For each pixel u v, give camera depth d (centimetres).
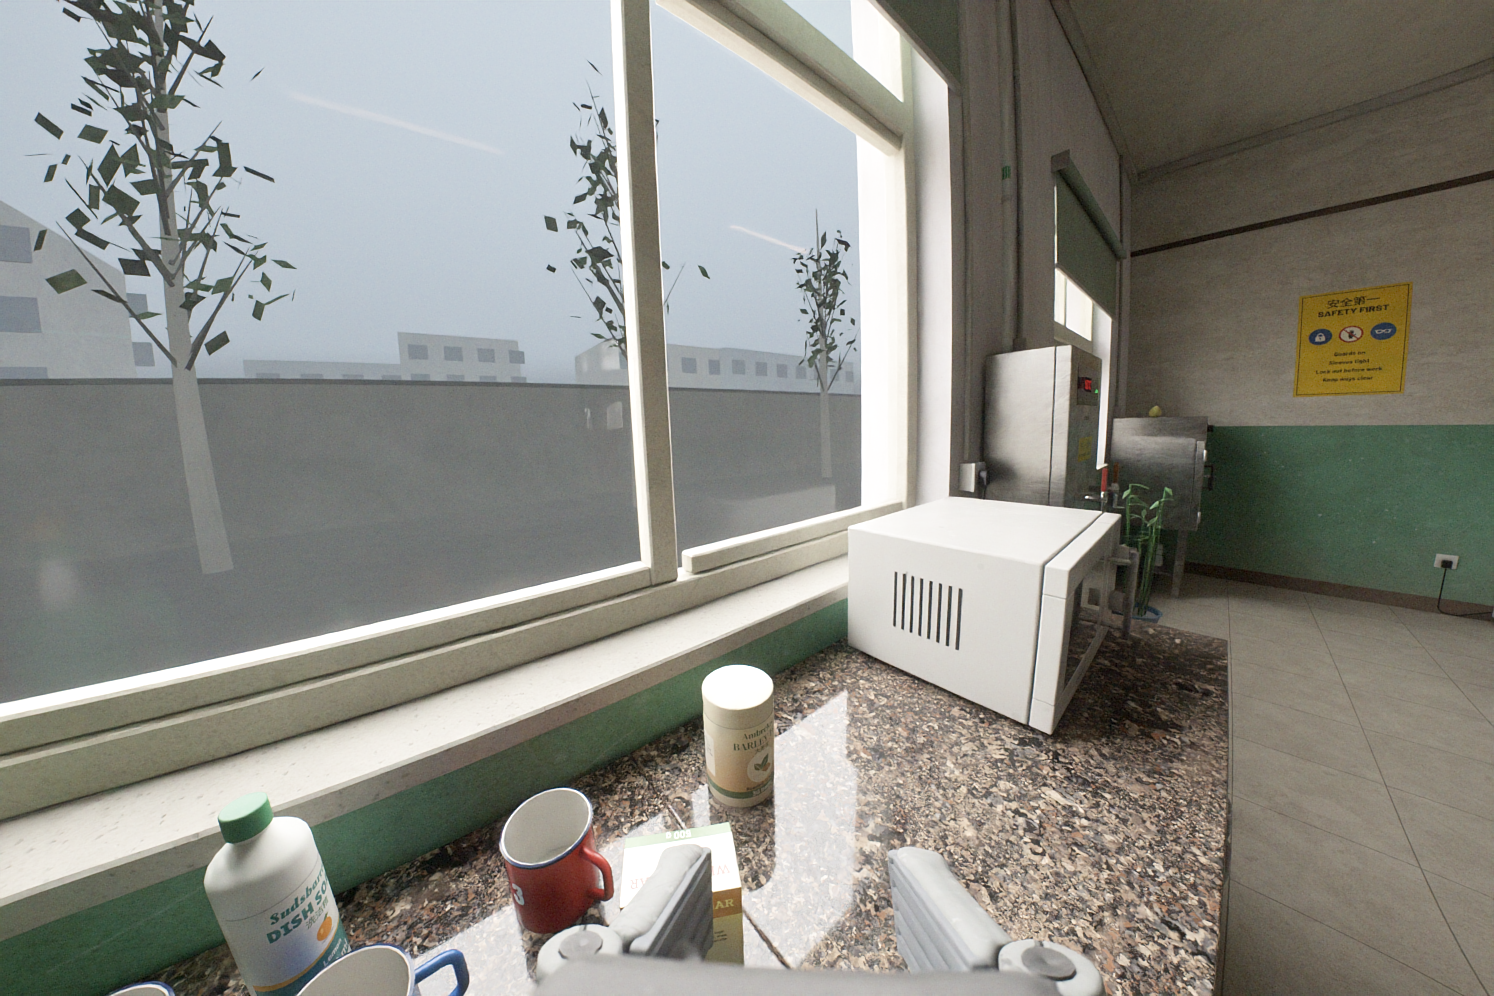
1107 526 70.2
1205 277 275.1
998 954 6.1
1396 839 93.3
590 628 64.9
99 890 26.6
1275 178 238.7
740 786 47.7
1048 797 46.1
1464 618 192.3
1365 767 116.9
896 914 9.0
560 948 6.5
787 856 41.8
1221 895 32.9
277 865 26.5
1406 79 182.3
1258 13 158.7
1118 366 282.1
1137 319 310.1
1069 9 163.9
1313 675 167.0
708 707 48.3
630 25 62.0
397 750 41.7
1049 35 160.4
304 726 43.8
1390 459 214.4
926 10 93.0
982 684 61.4
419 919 35.6
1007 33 130.2
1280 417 253.1
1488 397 182.4
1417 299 198.8
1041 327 164.2
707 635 65.9
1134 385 316.8
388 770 39.4
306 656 44.8
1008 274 122.9
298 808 34.9
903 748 56.0
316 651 45.3
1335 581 237.3
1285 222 237.8
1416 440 205.1
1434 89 180.0
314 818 35.6
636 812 47.9
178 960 30.7
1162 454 258.0
